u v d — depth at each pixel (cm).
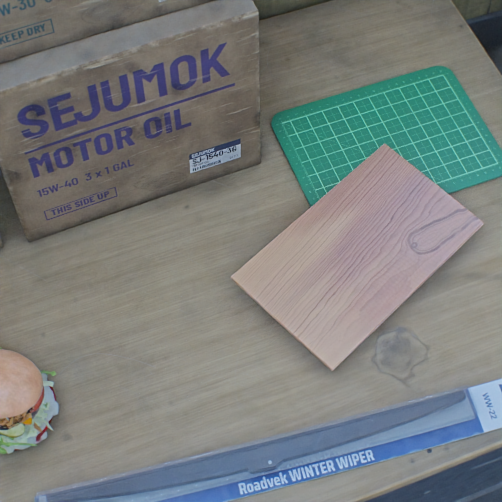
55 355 129.1
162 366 128.1
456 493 139.0
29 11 108.7
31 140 120.7
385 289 130.4
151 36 115.6
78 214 136.8
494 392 125.0
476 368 127.1
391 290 130.3
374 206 136.6
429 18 158.3
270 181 142.4
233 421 124.1
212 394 126.0
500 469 137.0
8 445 119.4
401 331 130.0
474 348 128.5
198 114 129.2
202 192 141.7
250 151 140.4
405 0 160.4
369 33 156.7
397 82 150.8
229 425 123.8
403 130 146.1
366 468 120.6
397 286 130.6
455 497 140.9
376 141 145.1
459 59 153.7
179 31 115.9
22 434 118.4
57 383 127.1
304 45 155.5
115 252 136.9
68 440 123.1
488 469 134.1
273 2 158.0
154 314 131.9
